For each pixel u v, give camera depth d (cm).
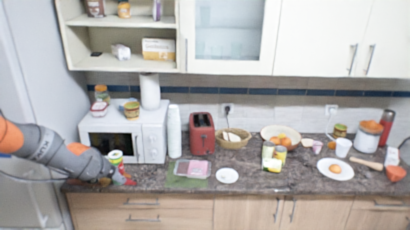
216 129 205.7
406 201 161.2
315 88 192.9
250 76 188.2
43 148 102.6
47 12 136.5
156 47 160.9
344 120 204.4
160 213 161.6
